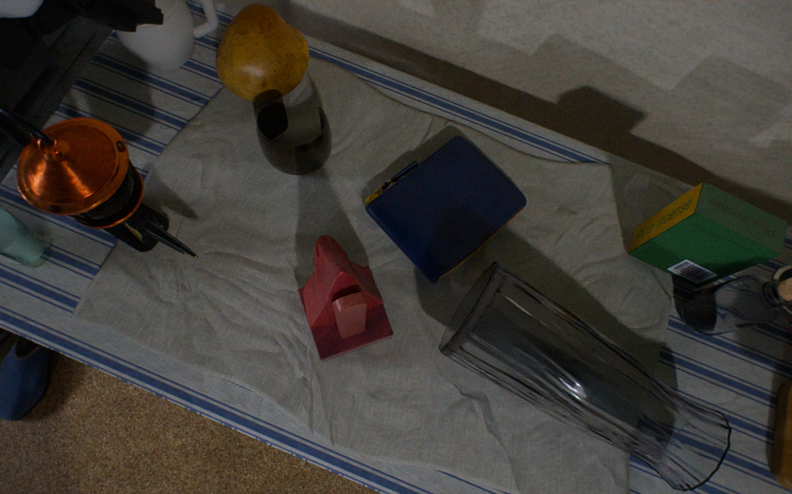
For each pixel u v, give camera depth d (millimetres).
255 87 473
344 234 478
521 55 587
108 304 443
